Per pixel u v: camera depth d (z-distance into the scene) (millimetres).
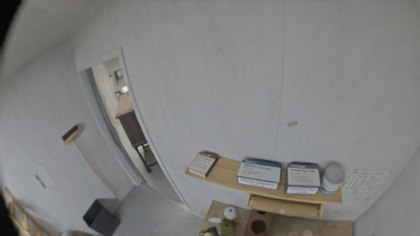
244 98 669
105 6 554
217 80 659
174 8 516
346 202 865
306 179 651
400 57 349
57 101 846
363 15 340
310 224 1050
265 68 571
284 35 483
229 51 573
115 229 1389
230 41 549
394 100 443
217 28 532
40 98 585
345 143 632
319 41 454
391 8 268
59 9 224
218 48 577
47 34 315
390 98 448
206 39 568
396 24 292
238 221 1141
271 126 706
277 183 682
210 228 1067
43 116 651
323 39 445
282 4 422
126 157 1918
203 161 851
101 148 1572
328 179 605
